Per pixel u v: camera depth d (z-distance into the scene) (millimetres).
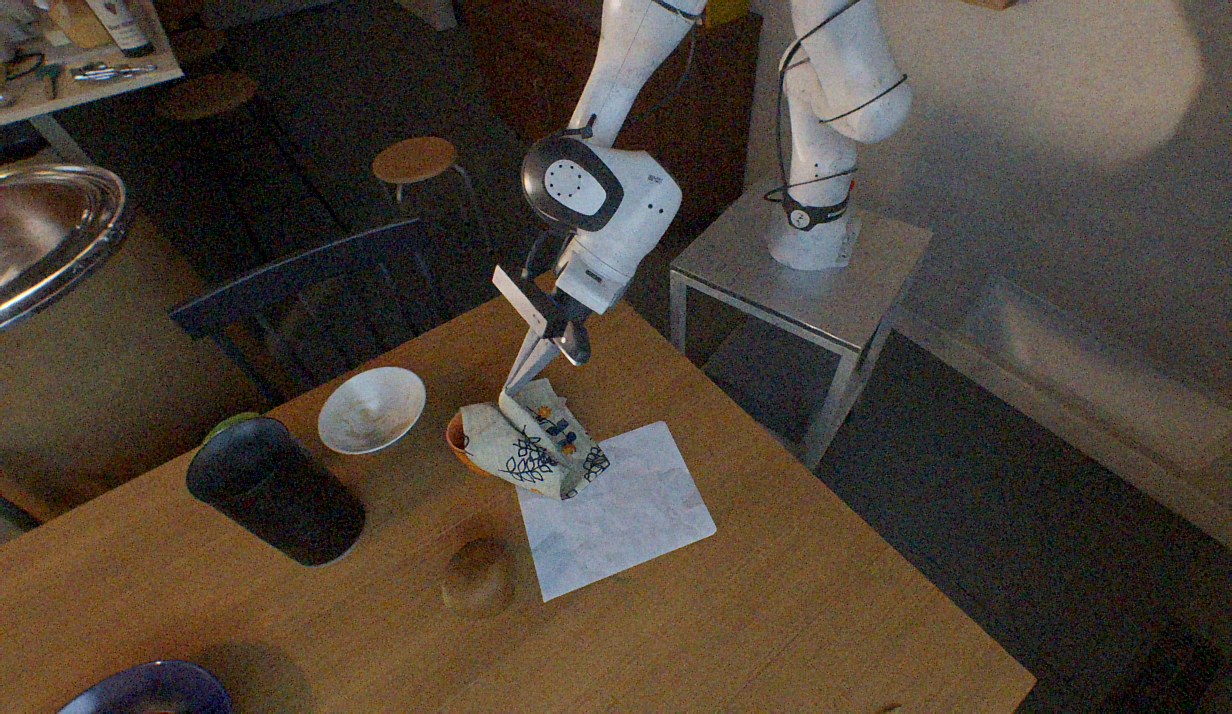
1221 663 1182
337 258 976
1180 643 1214
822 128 920
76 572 701
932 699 561
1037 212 1329
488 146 2878
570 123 700
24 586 693
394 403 832
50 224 974
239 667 617
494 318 967
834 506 703
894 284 1028
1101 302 1311
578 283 593
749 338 1464
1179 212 1111
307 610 654
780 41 1690
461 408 728
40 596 683
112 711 570
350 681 601
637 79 662
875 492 1487
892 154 1569
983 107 1312
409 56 3781
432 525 717
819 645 599
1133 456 1417
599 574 661
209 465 592
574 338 654
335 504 655
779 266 1080
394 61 3736
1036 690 1171
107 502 766
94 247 920
